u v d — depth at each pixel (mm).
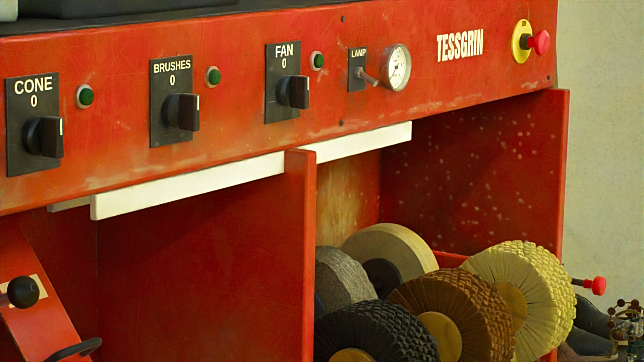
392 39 2083
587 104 3504
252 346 1979
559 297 2391
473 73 2300
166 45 1671
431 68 2187
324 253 2379
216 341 2012
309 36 1908
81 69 1559
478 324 2193
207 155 1759
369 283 2370
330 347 2076
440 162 2678
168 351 2063
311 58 1914
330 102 1969
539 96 2550
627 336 3057
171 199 1720
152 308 2067
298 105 1852
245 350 1986
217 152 1774
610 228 3519
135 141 1646
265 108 1842
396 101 2113
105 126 1601
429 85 2188
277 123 1870
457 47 2245
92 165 1591
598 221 3533
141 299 2076
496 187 2623
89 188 1590
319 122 1953
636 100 3435
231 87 1782
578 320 3327
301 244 1908
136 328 2089
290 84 1856
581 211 3554
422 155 2697
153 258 2052
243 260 1965
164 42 1667
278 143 1879
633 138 3453
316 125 1947
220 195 1970
